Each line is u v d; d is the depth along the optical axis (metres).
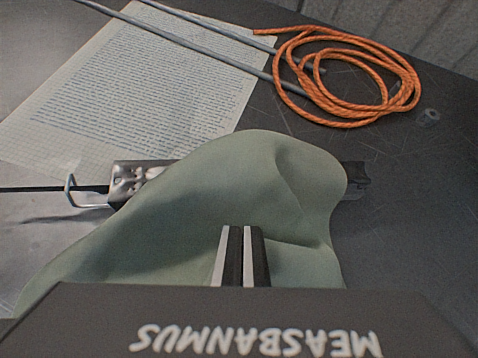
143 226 0.176
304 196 0.195
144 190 0.171
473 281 0.215
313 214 0.215
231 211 0.189
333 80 0.316
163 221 0.182
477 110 0.316
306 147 0.191
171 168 0.176
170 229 0.190
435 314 0.055
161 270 0.195
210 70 0.303
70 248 0.176
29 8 0.326
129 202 0.170
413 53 0.372
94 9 0.338
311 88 0.283
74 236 0.202
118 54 0.302
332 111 0.282
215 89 0.289
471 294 0.210
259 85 0.299
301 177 0.185
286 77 0.310
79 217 0.209
